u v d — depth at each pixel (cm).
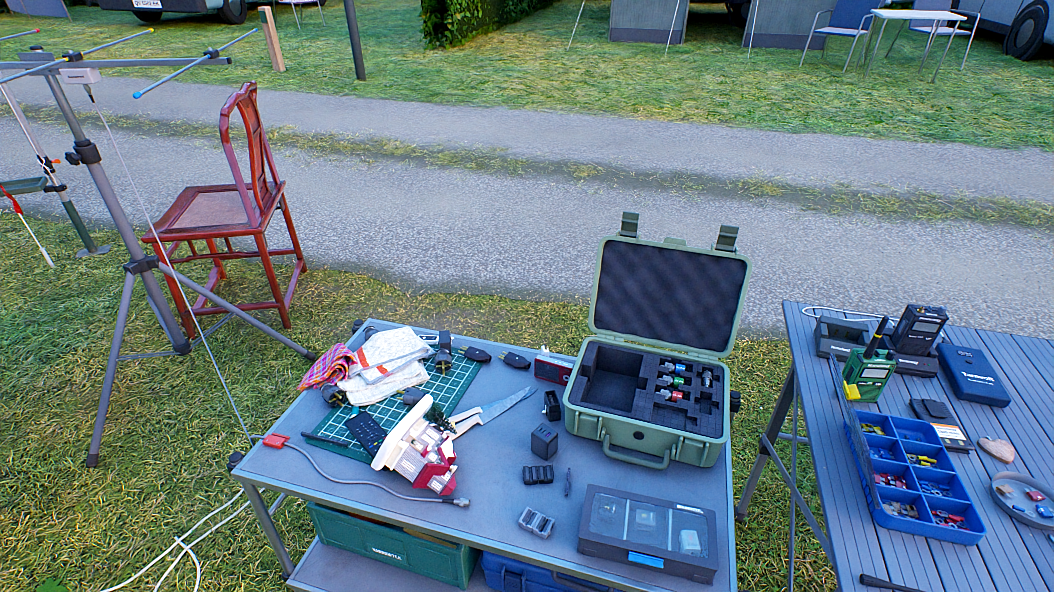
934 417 91.1
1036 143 434.3
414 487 91.8
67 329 229.2
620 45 820.1
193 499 160.6
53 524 153.9
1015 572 70.6
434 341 126.8
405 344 121.9
